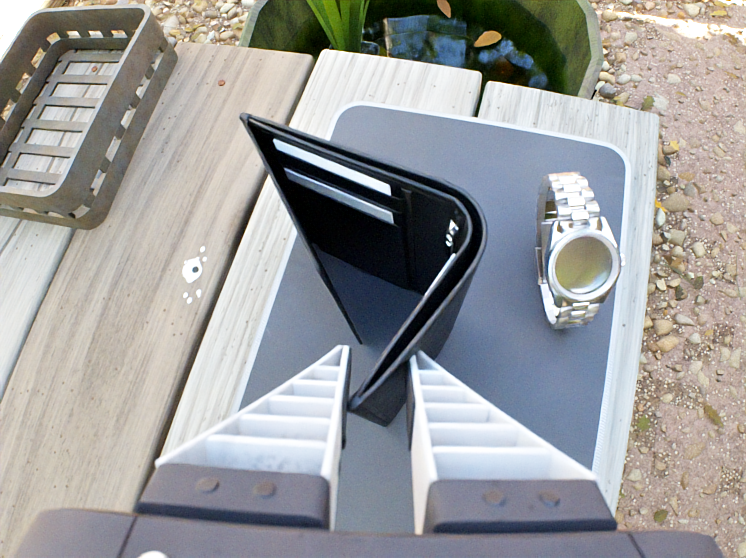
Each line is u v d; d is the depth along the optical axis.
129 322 0.309
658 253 1.083
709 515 0.868
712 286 1.030
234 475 0.104
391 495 0.255
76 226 0.334
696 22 1.299
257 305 0.305
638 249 0.293
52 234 0.340
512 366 0.273
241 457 0.119
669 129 1.176
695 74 1.227
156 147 0.356
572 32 0.899
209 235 0.325
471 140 0.326
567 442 0.256
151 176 0.348
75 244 0.334
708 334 0.979
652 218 0.300
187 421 0.283
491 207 0.308
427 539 0.085
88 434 0.286
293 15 1.015
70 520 0.083
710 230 1.075
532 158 0.317
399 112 0.340
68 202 0.305
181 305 0.310
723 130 1.160
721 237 1.064
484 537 0.087
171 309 0.309
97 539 0.079
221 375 0.291
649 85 1.227
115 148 0.338
